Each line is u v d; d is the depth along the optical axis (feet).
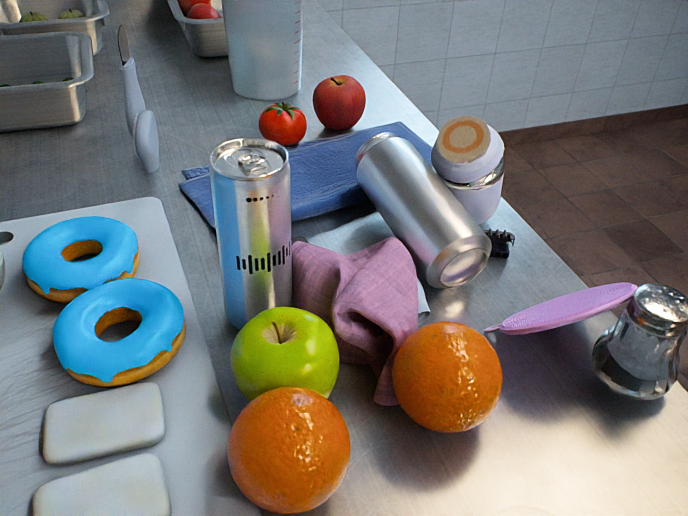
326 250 1.731
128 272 1.779
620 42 8.256
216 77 3.016
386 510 1.375
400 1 6.894
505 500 1.403
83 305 1.597
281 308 1.533
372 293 1.600
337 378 1.648
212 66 3.111
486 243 1.832
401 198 1.917
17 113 2.471
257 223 1.507
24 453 1.402
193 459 1.407
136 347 1.505
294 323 1.486
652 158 8.555
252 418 1.263
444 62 7.549
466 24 7.337
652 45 8.469
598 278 6.601
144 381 1.567
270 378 1.404
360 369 1.675
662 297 1.505
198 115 2.719
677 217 7.509
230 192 1.457
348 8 6.746
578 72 8.326
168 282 1.846
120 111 2.719
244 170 1.478
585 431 1.552
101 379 1.486
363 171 2.060
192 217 2.159
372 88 2.990
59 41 2.798
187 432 1.460
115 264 1.740
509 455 1.492
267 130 2.457
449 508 1.384
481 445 1.510
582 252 6.926
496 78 7.944
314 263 1.696
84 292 1.649
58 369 1.586
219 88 2.927
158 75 3.009
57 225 1.863
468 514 1.375
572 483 1.442
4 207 2.161
